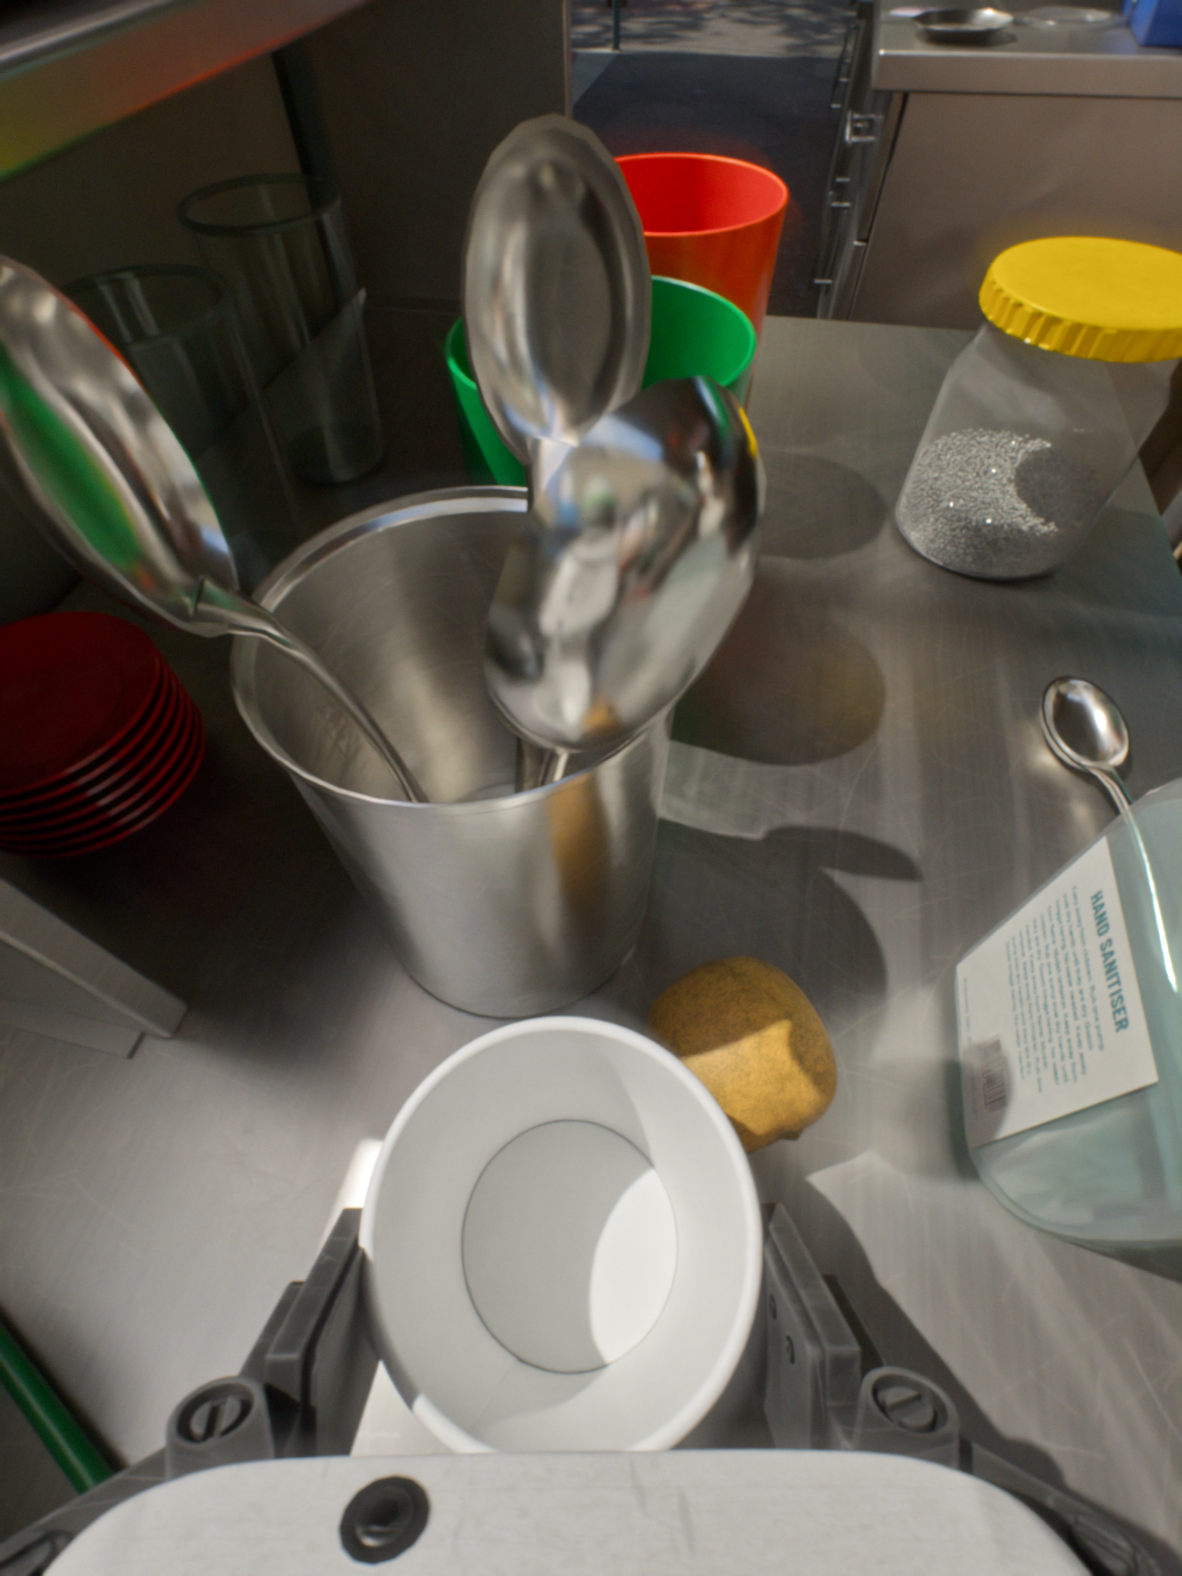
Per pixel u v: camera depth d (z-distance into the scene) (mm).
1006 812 265
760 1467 73
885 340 478
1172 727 286
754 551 87
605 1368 170
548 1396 150
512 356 159
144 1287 188
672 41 4719
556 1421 134
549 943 182
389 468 406
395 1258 139
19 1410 175
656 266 273
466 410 214
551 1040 156
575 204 136
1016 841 258
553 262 146
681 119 3701
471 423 216
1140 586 333
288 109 458
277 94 444
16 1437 172
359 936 243
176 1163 205
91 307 350
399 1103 213
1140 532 356
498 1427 124
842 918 243
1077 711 287
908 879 250
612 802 145
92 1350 181
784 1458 74
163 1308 186
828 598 334
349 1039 224
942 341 475
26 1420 174
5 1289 189
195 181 396
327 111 454
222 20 166
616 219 134
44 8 148
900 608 329
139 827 255
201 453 438
